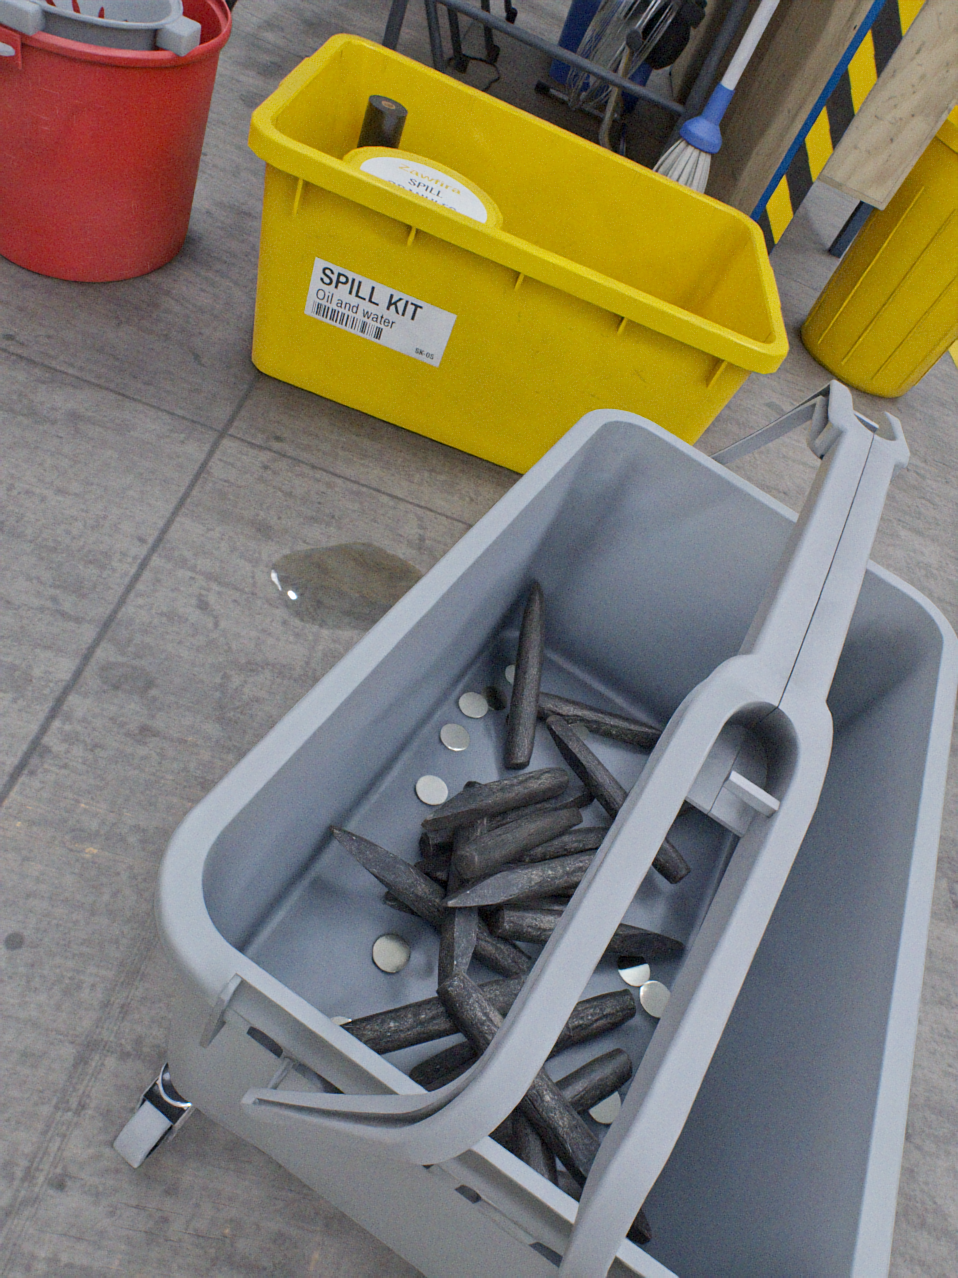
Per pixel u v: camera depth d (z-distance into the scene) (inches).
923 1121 28.63
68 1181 20.03
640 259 48.38
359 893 22.82
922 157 57.40
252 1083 15.51
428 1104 9.30
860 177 53.08
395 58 43.35
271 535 35.18
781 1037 17.83
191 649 30.40
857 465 16.42
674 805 10.28
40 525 31.52
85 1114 20.94
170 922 11.96
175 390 38.75
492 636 29.91
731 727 11.94
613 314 36.43
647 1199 18.52
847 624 12.95
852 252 63.15
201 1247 20.11
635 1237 17.34
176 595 31.65
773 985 19.57
